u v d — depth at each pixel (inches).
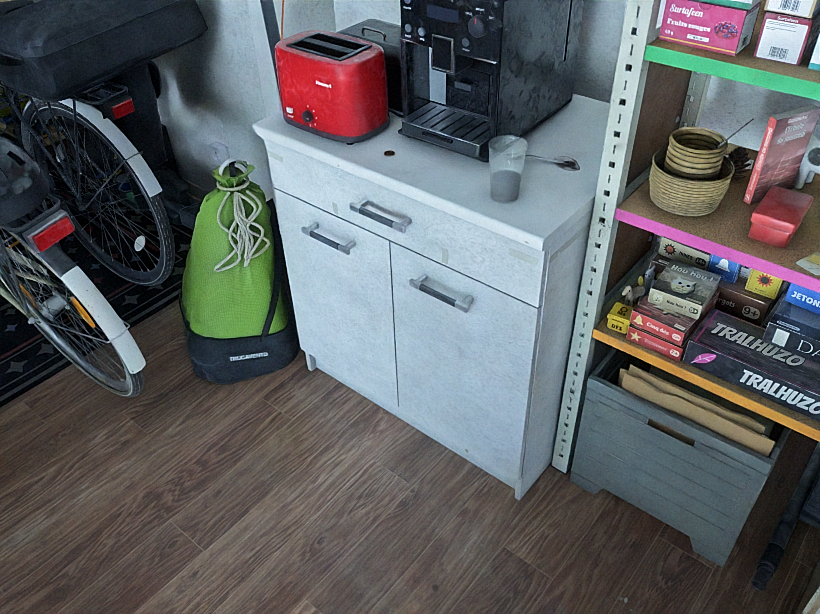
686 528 68.40
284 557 70.25
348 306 75.04
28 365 91.90
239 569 69.40
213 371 86.09
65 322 98.25
